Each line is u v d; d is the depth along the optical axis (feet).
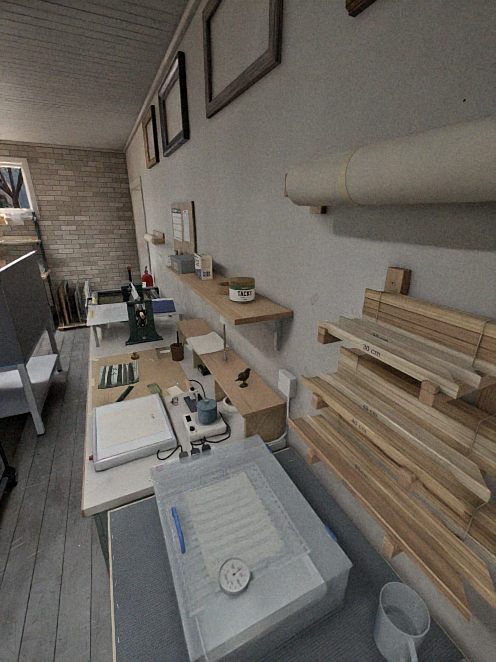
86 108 9.941
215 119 4.837
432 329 1.789
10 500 6.638
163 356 6.627
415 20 1.857
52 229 16.430
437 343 1.769
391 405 2.149
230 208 4.831
